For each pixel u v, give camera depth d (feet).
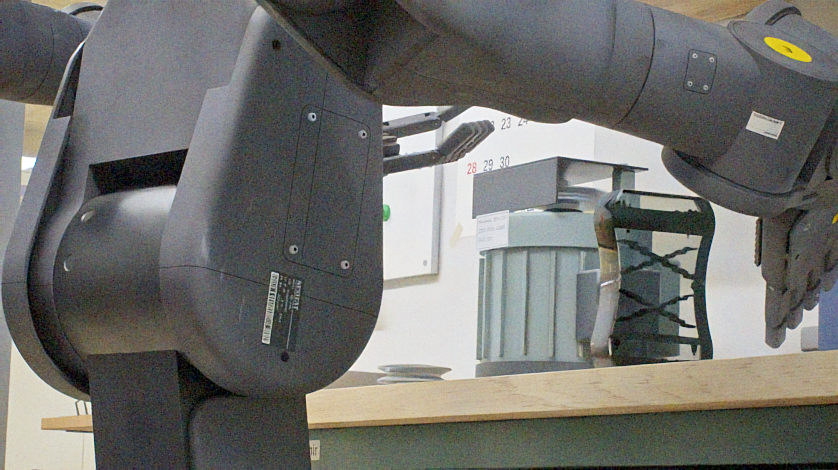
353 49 4.402
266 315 4.706
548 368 7.557
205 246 4.619
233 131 4.692
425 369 6.652
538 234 7.625
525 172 7.748
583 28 4.280
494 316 7.724
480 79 4.269
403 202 10.058
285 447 4.942
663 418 5.636
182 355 4.805
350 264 4.868
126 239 4.851
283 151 4.768
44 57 5.683
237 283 4.663
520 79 4.266
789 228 5.002
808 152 4.548
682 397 5.320
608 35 4.298
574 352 7.580
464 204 9.699
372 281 4.906
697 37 4.406
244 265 4.678
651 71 4.350
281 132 4.768
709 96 4.408
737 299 8.093
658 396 5.399
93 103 5.155
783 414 5.254
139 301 4.800
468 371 9.552
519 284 7.654
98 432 5.011
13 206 15.209
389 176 10.184
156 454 4.860
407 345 9.994
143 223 4.834
